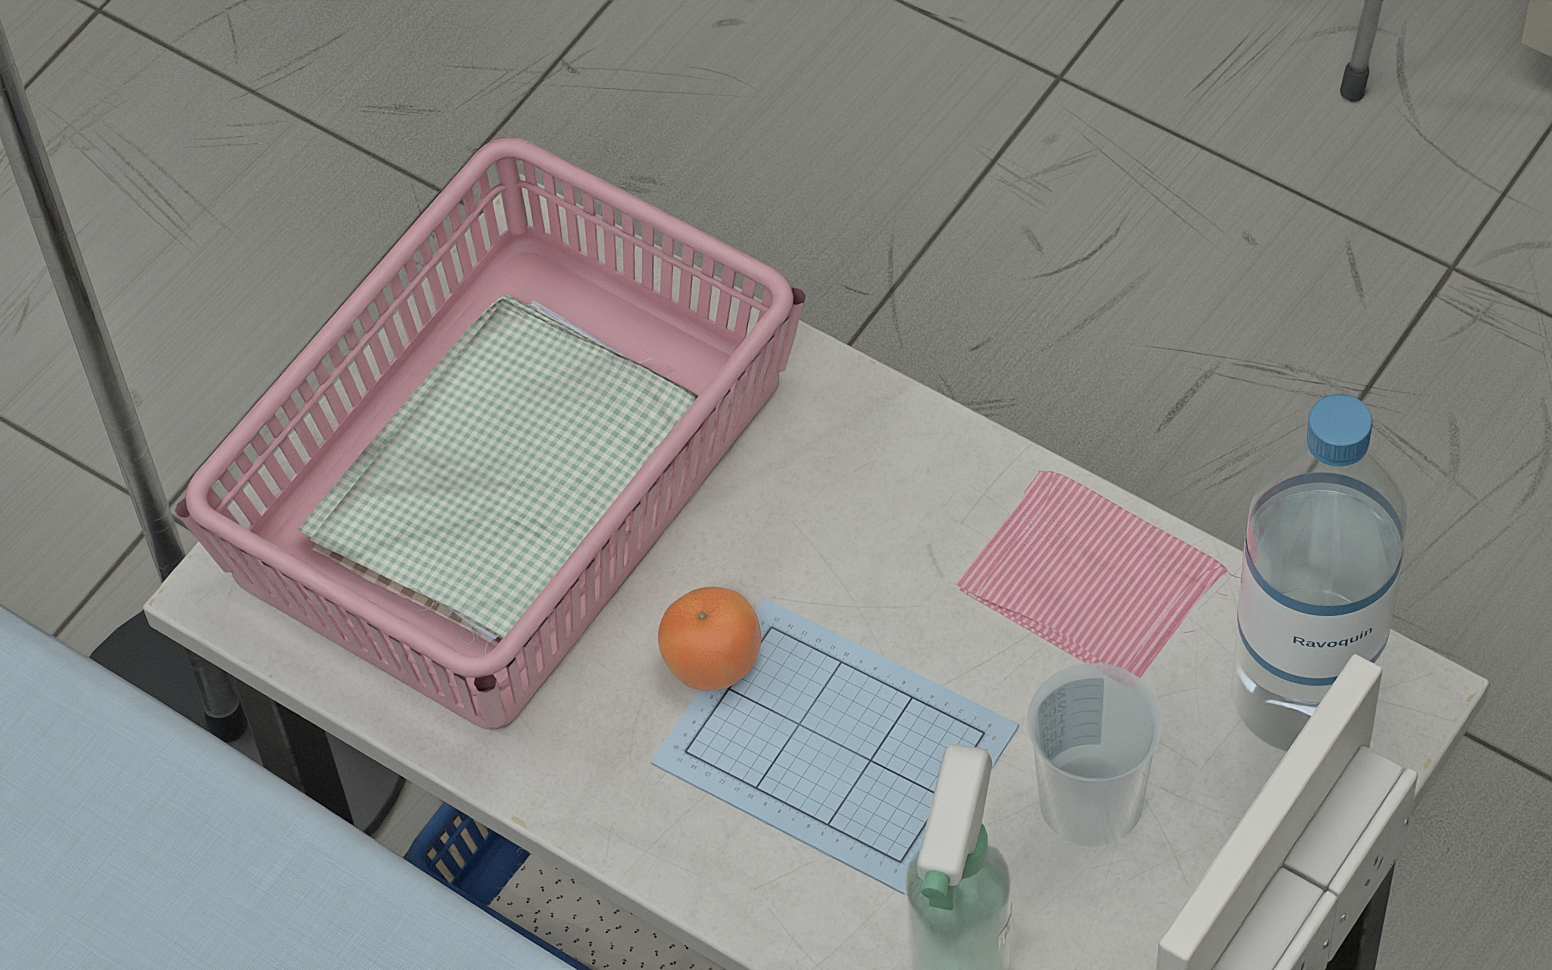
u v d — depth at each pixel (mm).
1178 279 3348
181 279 3400
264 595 2354
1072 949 2215
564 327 2449
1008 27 3509
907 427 2415
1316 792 1985
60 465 3299
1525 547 3183
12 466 3301
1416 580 3171
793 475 2400
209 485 2304
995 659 2321
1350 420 2043
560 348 2431
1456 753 3083
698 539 2378
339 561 2377
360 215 3429
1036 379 3298
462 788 2291
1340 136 3423
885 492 2390
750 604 2304
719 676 2288
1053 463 2395
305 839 2185
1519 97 3437
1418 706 2290
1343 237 3363
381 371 2430
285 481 2387
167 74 3528
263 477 2419
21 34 3562
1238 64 3473
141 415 3323
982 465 2397
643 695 2320
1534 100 3434
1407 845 3041
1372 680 1981
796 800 2273
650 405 2404
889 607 2345
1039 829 2258
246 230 3426
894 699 2306
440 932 2150
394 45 3533
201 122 3496
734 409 2367
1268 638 2176
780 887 2245
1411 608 3157
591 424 2395
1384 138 3420
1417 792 2260
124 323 3378
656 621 2347
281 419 3314
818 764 2285
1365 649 2178
